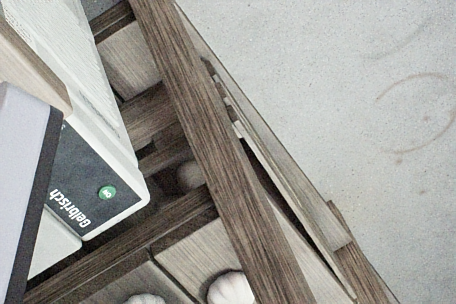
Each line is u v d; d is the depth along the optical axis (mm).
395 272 2126
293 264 1024
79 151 994
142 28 1334
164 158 1407
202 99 1203
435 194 2008
